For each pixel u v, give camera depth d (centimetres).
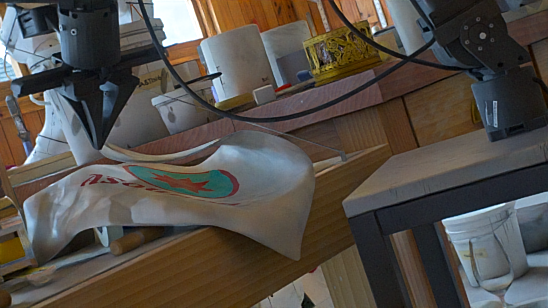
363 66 135.6
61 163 194.5
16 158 471.2
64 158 196.7
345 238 113.9
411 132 137.1
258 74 200.9
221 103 174.4
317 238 109.8
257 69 201.0
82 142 164.8
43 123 488.2
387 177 99.4
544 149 87.1
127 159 108.4
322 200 112.2
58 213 104.2
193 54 588.8
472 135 113.0
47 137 280.9
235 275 98.1
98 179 104.9
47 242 103.0
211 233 96.9
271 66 213.8
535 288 333.9
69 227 100.6
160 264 90.7
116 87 102.0
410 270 134.3
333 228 112.6
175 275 91.8
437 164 96.5
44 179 164.9
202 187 113.0
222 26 610.7
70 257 111.5
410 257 133.9
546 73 179.0
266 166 112.8
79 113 104.3
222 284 96.4
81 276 89.3
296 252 96.9
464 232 354.0
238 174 115.0
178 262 92.5
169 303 90.5
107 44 99.4
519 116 98.6
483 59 97.1
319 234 110.3
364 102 129.1
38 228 104.9
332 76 135.9
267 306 283.0
